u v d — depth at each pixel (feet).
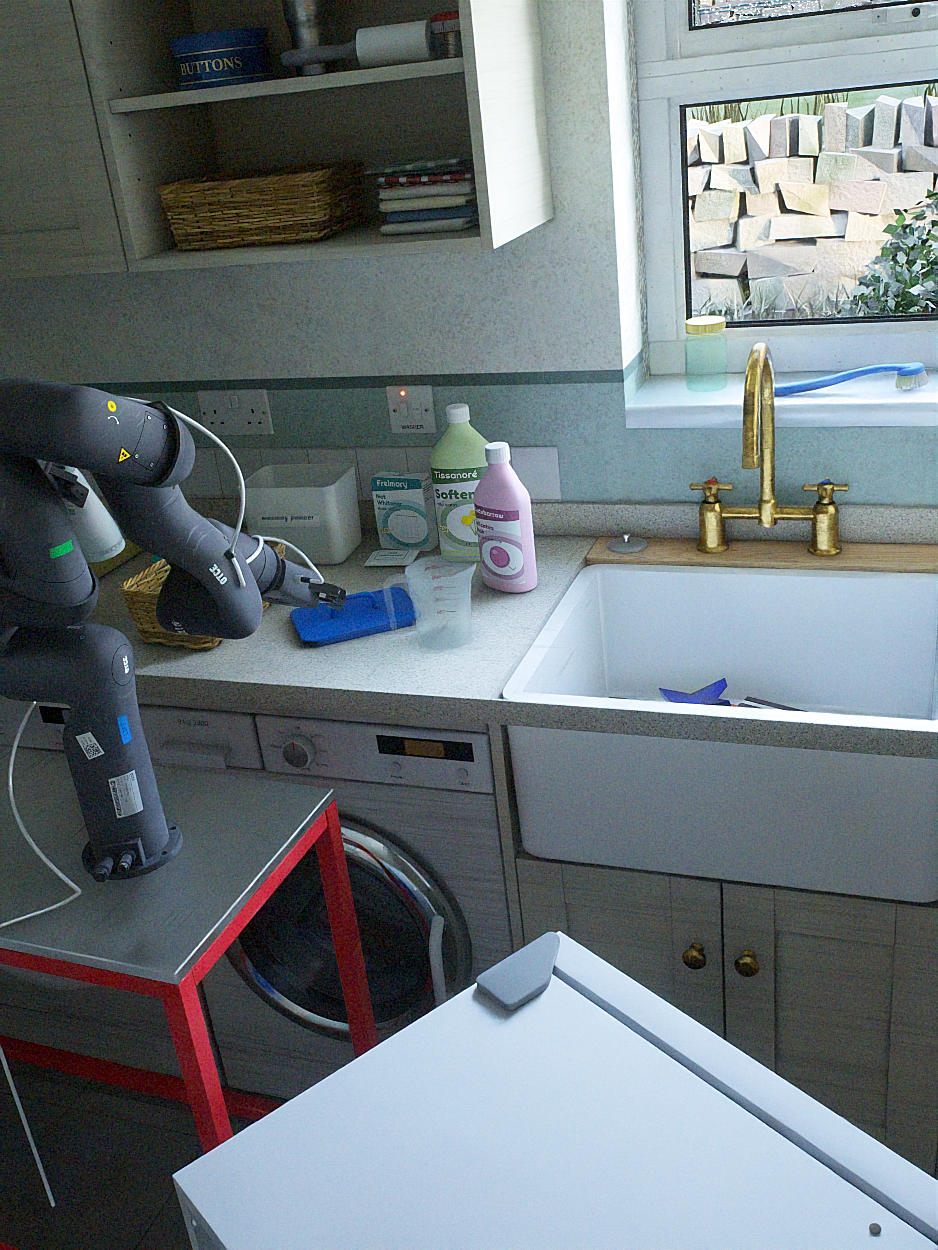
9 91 6.114
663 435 6.767
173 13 6.441
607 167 6.265
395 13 6.231
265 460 7.683
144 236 6.298
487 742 5.726
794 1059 5.913
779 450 6.585
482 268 6.710
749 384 5.737
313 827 5.287
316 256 5.907
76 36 5.844
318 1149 3.483
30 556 4.366
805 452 6.543
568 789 5.581
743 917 5.628
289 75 6.550
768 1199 3.174
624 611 6.789
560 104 6.212
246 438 7.686
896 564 6.284
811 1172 3.234
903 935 5.381
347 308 7.080
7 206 6.399
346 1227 3.237
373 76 5.491
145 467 4.392
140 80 6.205
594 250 6.465
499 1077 3.655
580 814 5.621
